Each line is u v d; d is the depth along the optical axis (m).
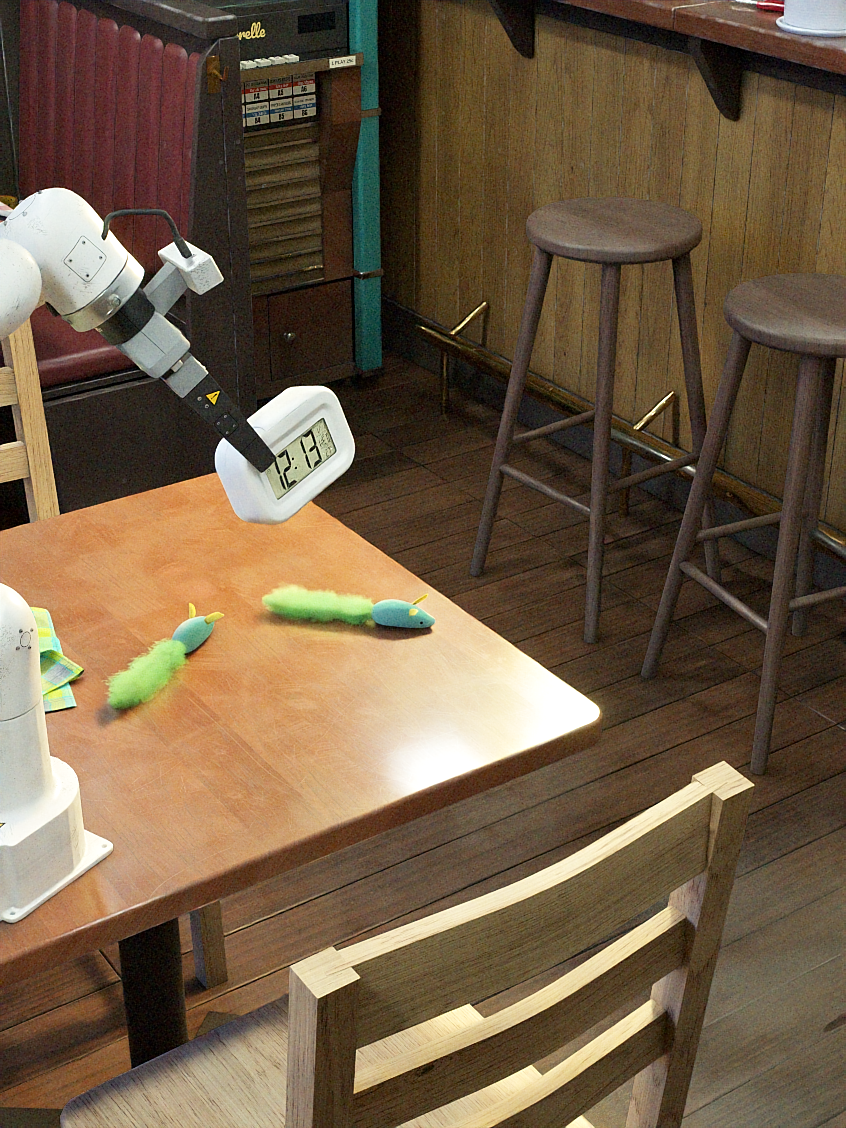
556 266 4.037
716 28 3.210
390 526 3.822
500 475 3.504
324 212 4.247
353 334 4.528
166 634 1.940
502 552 3.711
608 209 3.319
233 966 2.569
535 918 1.247
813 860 2.789
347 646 1.918
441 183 4.337
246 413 3.705
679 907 1.423
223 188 3.460
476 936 1.221
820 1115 2.313
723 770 1.367
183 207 3.532
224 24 3.322
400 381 4.546
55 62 3.955
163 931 2.025
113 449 3.554
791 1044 2.429
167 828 1.628
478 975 1.239
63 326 3.589
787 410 3.527
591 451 4.103
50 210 1.406
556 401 3.920
